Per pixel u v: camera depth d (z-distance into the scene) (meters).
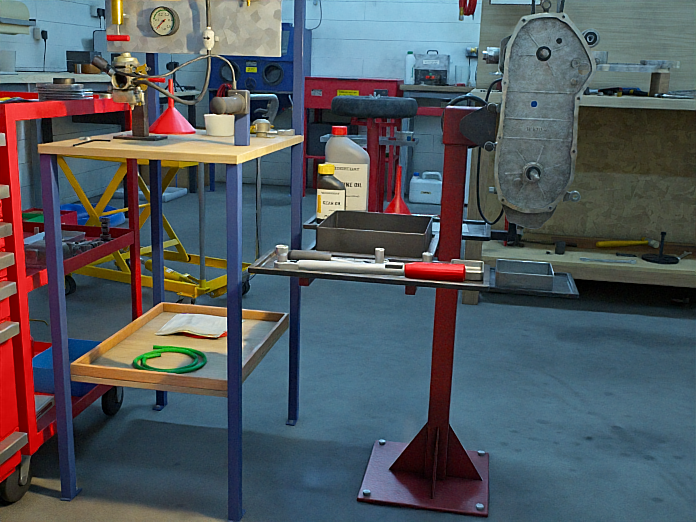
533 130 1.594
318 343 2.810
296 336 2.117
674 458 2.040
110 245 1.978
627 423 2.239
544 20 1.541
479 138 1.623
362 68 6.229
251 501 1.771
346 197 2.009
